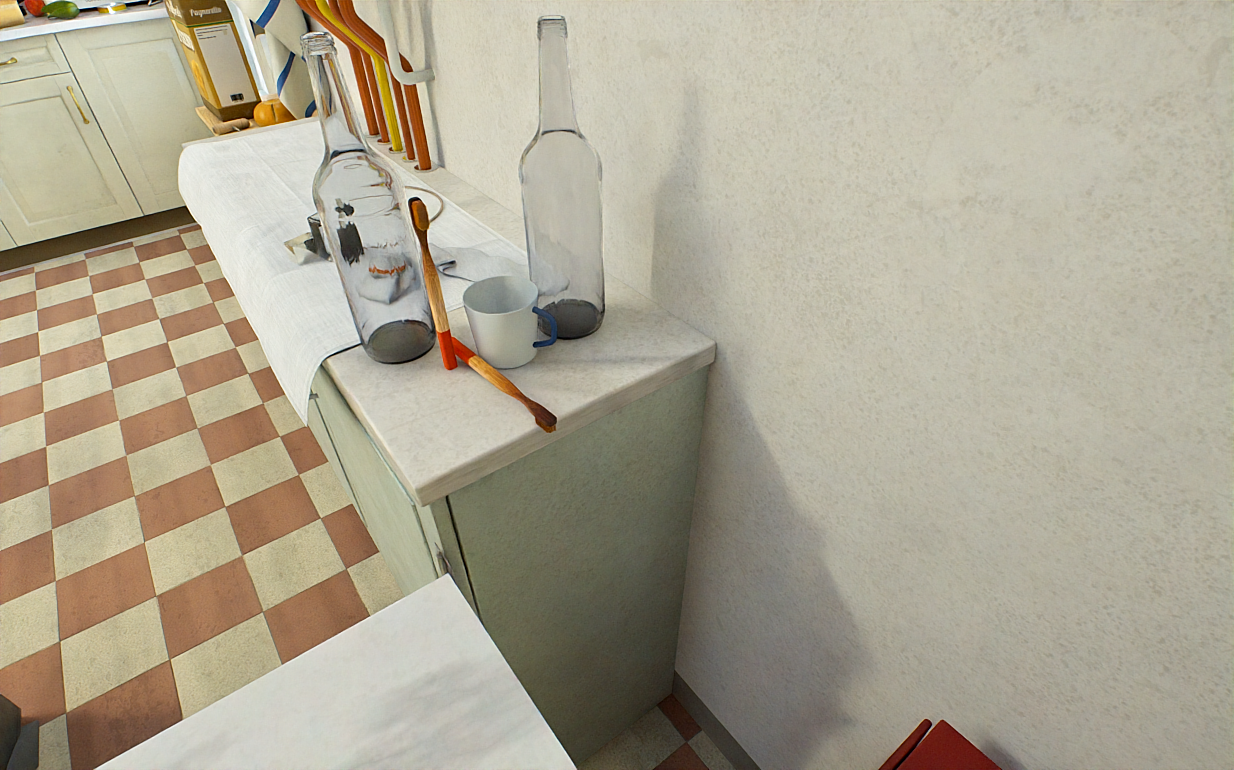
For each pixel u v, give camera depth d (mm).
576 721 1077
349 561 1568
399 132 1283
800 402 650
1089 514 453
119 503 1732
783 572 797
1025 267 422
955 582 578
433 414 635
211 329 2395
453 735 369
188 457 1865
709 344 716
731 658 1012
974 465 514
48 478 1812
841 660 771
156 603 1487
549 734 368
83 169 2715
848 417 605
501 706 381
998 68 389
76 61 2524
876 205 493
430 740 367
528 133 874
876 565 654
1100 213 376
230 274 994
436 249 878
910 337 515
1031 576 511
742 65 542
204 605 1481
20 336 2392
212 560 1579
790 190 554
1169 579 425
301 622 1441
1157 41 325
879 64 447
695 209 662
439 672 399
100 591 1516
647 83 645
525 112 859
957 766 568
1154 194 352
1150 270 367
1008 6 372
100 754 1228
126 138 2747
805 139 521
